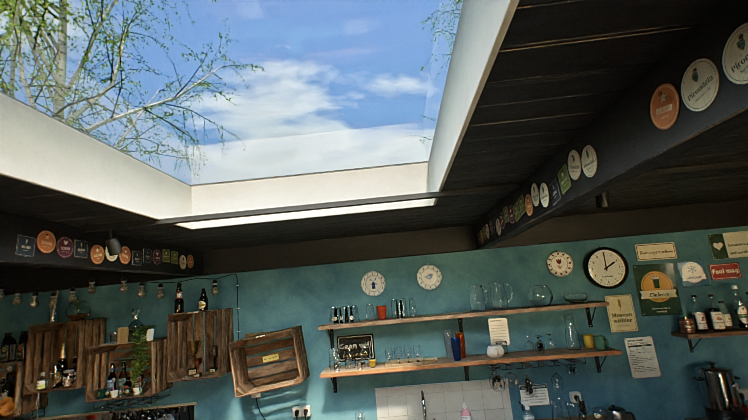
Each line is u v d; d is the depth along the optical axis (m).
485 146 1.559
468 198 2.474
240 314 3.616
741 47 0.809
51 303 3.615
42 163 1.550
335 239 3.636
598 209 3.357
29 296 3.746
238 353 3.398
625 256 3.527
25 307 3.731
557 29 0.869
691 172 2.177
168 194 2.376
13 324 3.710
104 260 2.451
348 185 2.602
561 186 1.684
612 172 1.299
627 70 1.076
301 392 3.475
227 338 3.454
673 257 3.500
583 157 1.473
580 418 3.313
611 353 3.120
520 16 0.815
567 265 3.528
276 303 3.616
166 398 3.527
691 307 3.430
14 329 3.702
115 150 1.960
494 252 3.591
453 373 3.436
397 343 3.502
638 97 1.136
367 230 3.368
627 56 1.006
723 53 0.851
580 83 1.122
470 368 3.436
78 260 2.257
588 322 3.444
